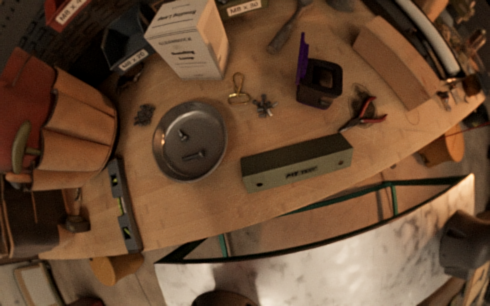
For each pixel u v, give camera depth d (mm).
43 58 211
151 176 363
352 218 1119
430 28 218
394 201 948
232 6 257
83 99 257
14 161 118
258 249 1214
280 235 1200
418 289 302
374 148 291
